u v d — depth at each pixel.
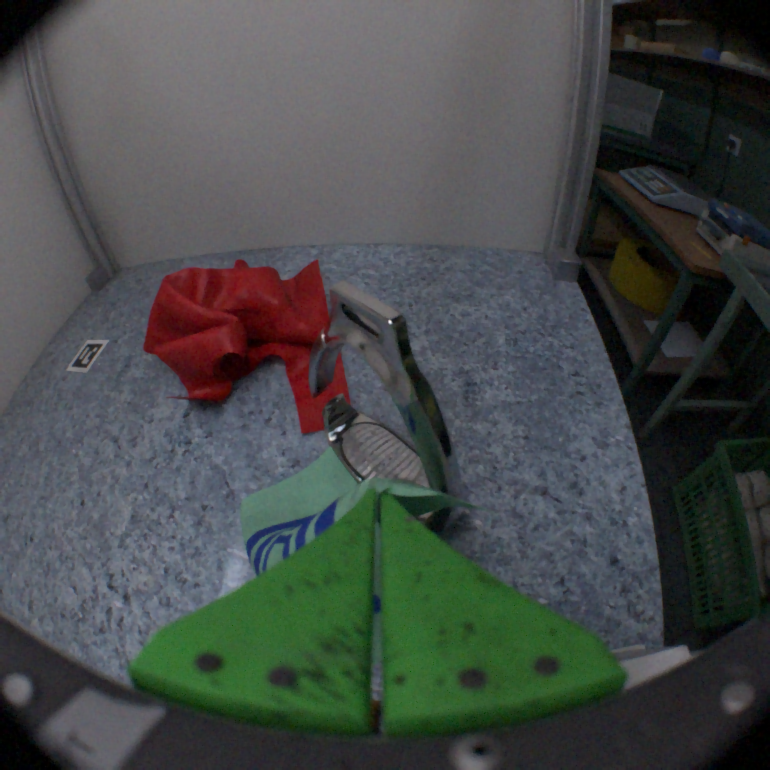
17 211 0.341
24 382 0.420
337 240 0.559
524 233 0.503
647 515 0.249
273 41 0.304
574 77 0.290
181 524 0.273
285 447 0.323
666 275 1.149
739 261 0.545
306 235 0.556
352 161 0.450
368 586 0.071
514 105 0.352
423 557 0.085
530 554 0.245
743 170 0.751
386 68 0.337
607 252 1.574
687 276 0.740
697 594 0.644
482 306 0.438
